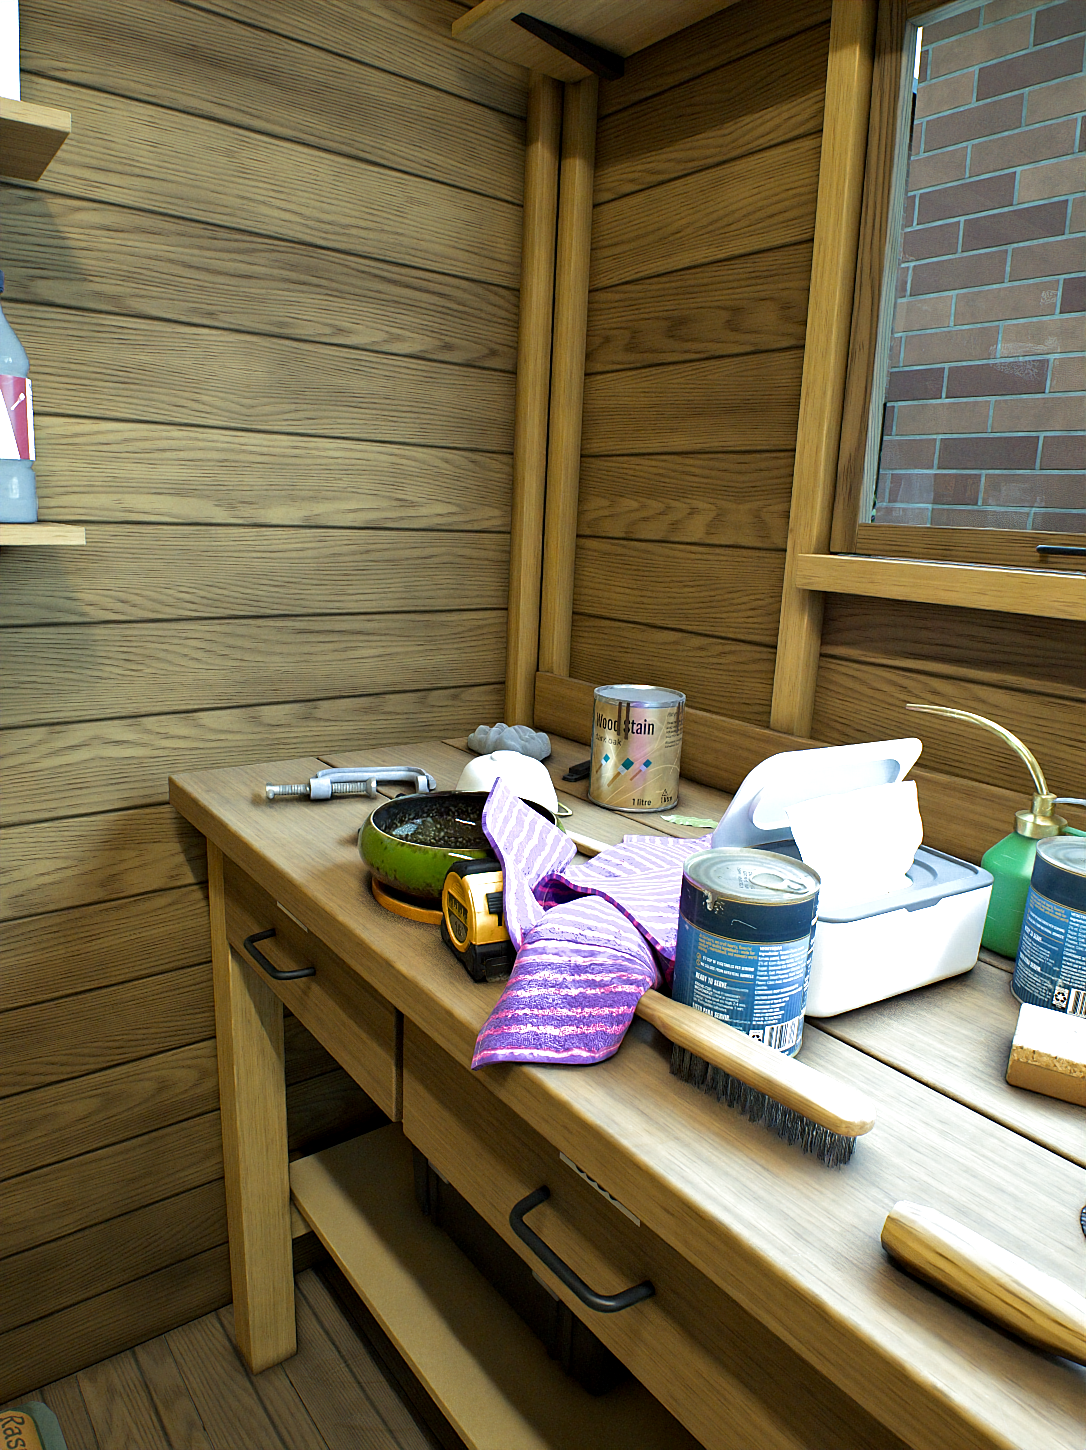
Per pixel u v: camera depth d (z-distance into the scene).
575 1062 0.553
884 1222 0.437
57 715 1.072
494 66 1.242
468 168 1.251
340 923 0.747
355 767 1.186
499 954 0.655
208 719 1.187
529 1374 0.984
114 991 1.179
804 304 1.047
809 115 1.012
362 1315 1.373
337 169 1.142
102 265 1.004
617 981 0.575
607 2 1.042
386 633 1.323
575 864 0.888
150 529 1.095
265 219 1.101
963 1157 0.486
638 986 0.570
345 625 1.280
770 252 1.076
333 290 1.172
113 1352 1.276
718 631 1.203
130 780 1.140
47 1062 1.143
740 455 1.145
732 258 1.121
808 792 0.702
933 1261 0.388
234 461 1.141
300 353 1.163
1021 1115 0.523
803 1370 0.439
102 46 0.955
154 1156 1.259
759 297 1.096
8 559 1.008
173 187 1.031
